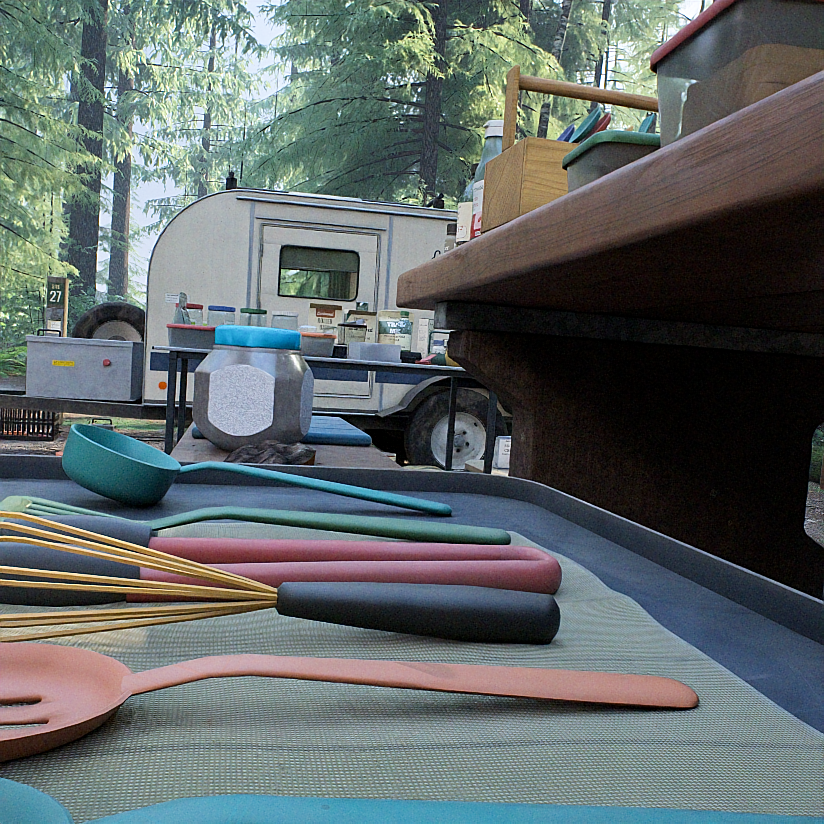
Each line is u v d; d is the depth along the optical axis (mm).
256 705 272
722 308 1138
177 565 318
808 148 437
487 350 1336
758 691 315
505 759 243
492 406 2838
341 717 267
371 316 3227
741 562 1463
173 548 424
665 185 586
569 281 940
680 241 619
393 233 4683
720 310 1171
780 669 347
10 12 16185
